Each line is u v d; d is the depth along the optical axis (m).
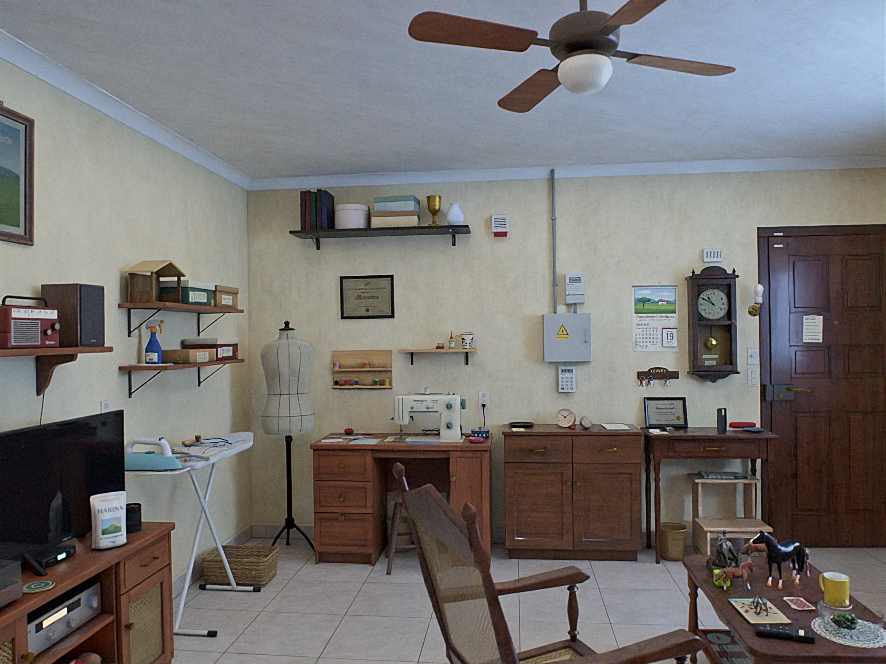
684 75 2.799
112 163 3.035
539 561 4.036
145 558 2.474
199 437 3.462
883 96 3.048
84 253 2.828
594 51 1.817
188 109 3.135
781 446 4.185
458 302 4.437
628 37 2.432
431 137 3.657
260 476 4.585
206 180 3.988
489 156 4.066
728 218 4.242
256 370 4.593
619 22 1.712
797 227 4.186
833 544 4.145
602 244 4.332
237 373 4.406
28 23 2.231
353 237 4.521
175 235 3.611
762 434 3.876
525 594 3.522
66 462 2.288
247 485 4.538
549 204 4.372
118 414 2.602
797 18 2.279
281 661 2.814
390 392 4.485
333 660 2.821
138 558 2.427
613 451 3.974
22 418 2.447
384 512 4.345
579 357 4.249
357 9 2.199
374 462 4.061
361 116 3.287
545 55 2.588
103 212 2.965
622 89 2.960
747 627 2.097
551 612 3.286
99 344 2.587
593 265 4.338
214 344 3.624
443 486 4.382
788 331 4.185
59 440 2.254
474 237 4.427
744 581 2.391
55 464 2.231
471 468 3.922
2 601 1.791
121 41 2.394
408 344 4.473
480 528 3.913
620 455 3.969
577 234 4.351
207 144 3.714
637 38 2.441
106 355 2.975
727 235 4.242
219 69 2.672
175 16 2.217
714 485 4.241
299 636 3.053
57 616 2.077
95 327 2.564
